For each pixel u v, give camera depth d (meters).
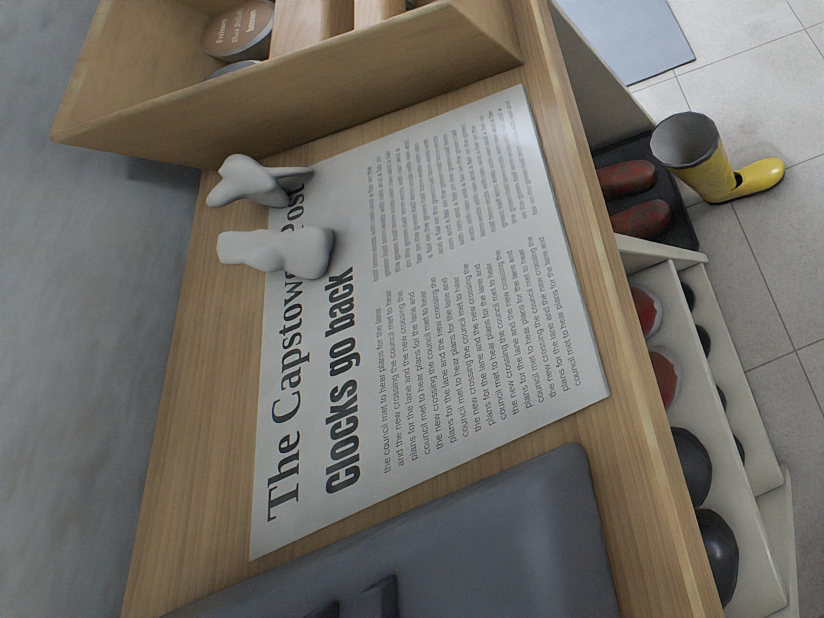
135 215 0.247
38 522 0.179
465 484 0.188
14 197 0.209
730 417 0.519
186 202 0.272
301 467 0.194
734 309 0.628
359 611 0.128
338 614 0.134
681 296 0.411
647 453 0.186
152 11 0.271
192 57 0.281
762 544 0.325
